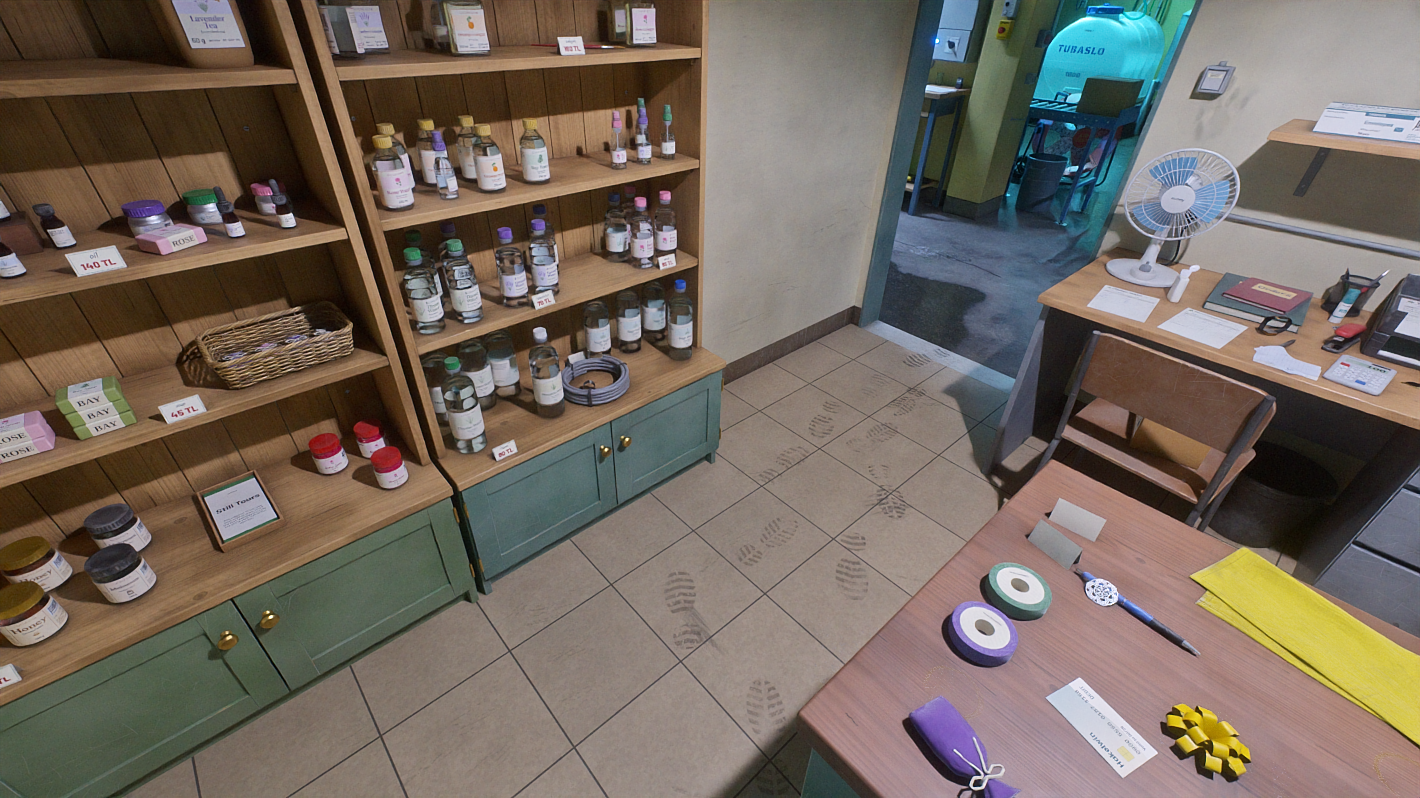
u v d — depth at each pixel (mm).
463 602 1783
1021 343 3154
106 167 1147
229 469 1508
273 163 1306
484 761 1430
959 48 4377
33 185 1098
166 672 1264
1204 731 624
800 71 2239
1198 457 1650
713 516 2088
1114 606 760
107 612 1207
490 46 1479
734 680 1605
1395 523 1483
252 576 1281
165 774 1400
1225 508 2036
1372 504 1590
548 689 1574
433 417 1530
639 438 1943
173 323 1311
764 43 2071
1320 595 763
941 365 2954
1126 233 2202
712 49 1941
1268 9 1762
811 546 1989
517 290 1576
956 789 584
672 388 1915
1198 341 1646
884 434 2492
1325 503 2067
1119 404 1622
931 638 715
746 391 2726
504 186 1443
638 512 2095
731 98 2077
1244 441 1411
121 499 1388
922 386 2796
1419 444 1535
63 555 1318
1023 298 3608
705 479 2241
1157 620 734
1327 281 1869
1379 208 1742
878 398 2706
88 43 1070
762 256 2548
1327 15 1688
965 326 3296
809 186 2558
